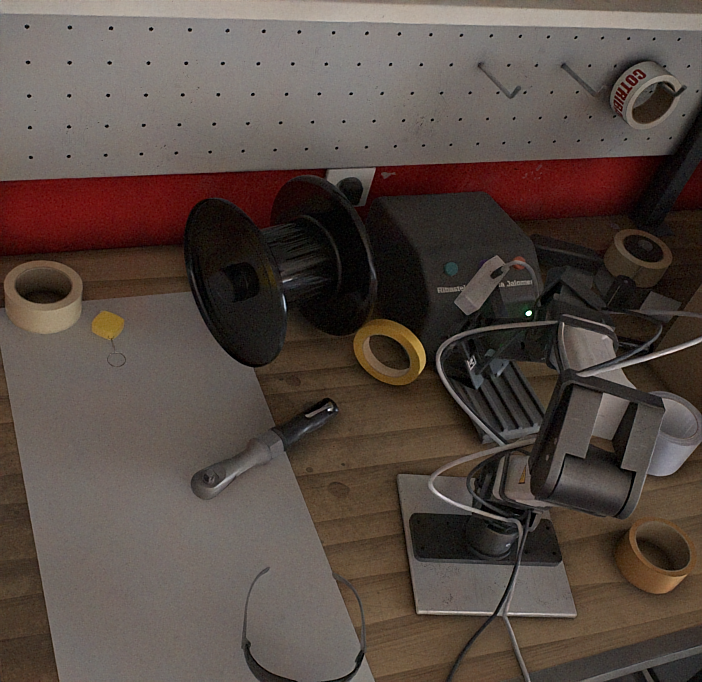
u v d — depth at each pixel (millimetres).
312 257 1306
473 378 1242
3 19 1128
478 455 989
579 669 1157
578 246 1685
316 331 1460
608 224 1830
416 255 1379
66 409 1258
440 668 1119
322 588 1157
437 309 1365
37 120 1248
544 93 1517
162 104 1294
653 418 889
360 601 1115
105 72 1228
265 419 1319
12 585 1077
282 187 1397
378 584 1179
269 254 1204
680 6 1107
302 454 1292
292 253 1292
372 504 1260
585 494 891
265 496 1231
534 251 1443
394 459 1320
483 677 1123
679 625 1232
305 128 1409
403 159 1526
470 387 1254
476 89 1463
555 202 1773
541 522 1276
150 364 1342
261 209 1536
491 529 1179
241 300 1312
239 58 1279
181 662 1056
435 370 1305
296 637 1106
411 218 1440
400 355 1463
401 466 1314
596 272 1695
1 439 1206
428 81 1419
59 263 1373
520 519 1145
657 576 1229
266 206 1535
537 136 1588
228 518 1197
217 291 1322
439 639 1145
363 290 1315
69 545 1124
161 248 1514
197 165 1395
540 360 1184
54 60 1191
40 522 1137
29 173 1308
